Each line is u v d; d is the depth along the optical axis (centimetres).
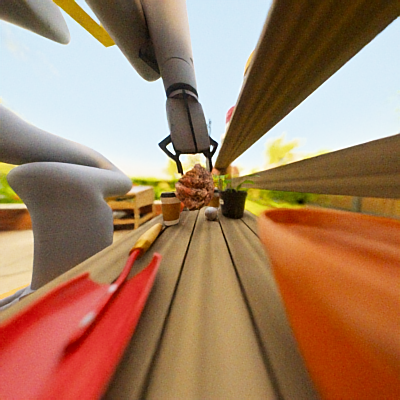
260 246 21.3
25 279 132.1
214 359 9.4
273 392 8.8
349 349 5.6
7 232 254.3
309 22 15.2
